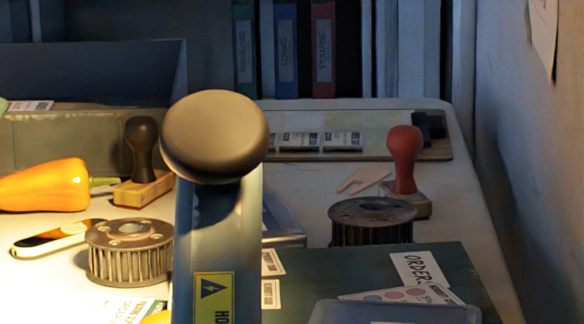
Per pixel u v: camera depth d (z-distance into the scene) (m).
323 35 3.659
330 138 1.515
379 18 3.502
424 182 1.405
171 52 1.642
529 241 1.330
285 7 3.643
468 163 1.454
